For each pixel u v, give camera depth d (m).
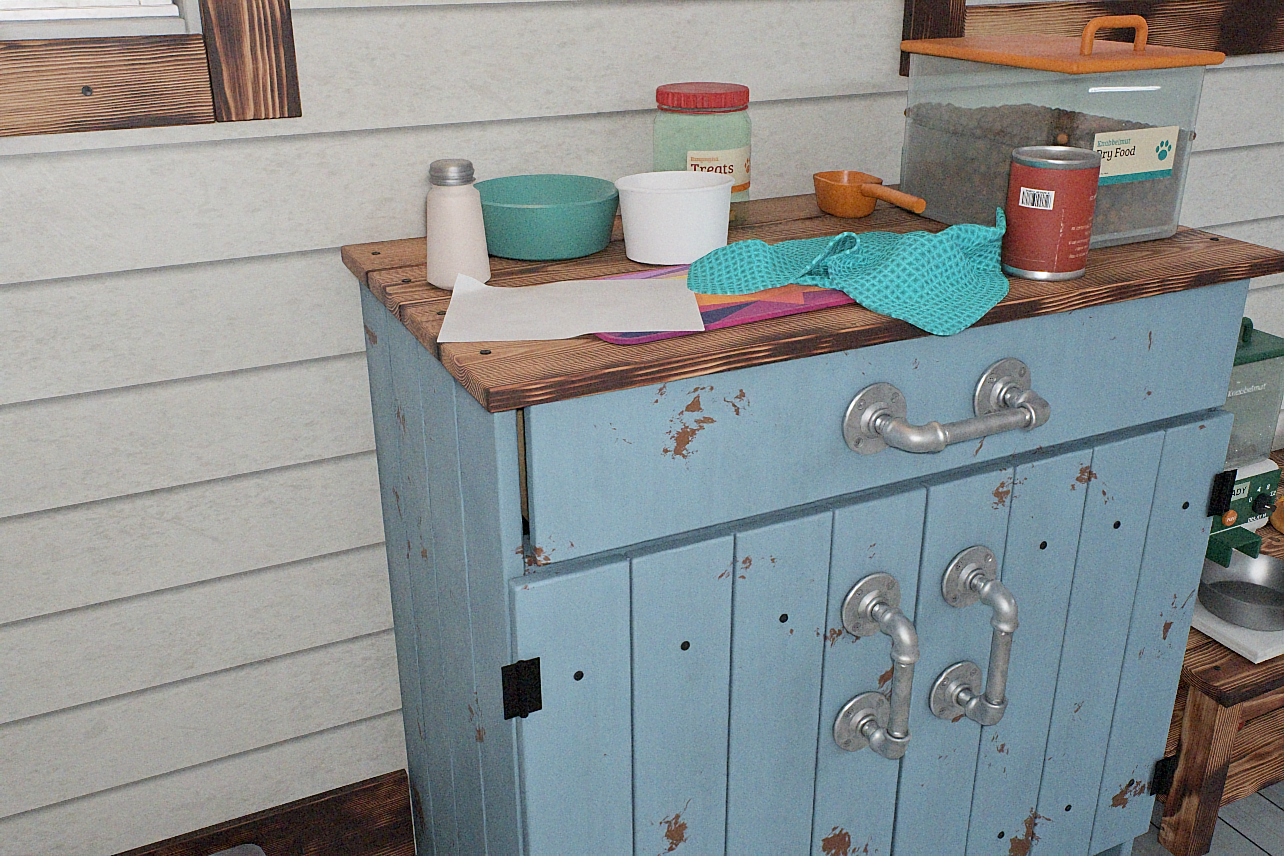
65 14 1.065
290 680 1.347
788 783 1.122
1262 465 1.548
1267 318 1.896
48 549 1.176
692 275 1.059
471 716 1.101
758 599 1.021
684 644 1.000
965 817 1.265
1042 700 1.253
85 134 1.061
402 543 1.248
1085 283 1.060
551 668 0.948
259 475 1.245
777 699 1.075
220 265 1.153
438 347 0.920
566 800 1.005
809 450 0.987
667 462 0.927
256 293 1.177
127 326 1.135
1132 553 1.232
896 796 1.210
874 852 1.217
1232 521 1.536
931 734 1.191
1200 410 1.231
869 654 1.109
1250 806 1.595
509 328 0.942
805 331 0.936
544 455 0.875
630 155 1.304
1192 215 1.735
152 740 1.298
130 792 1.308
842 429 0.993
